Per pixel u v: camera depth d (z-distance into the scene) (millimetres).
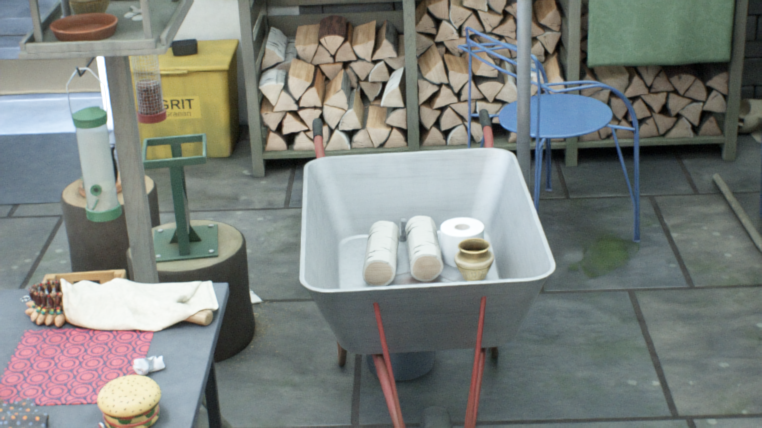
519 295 2948
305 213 3301
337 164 3653
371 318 2978
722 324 3898
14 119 5893
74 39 2711
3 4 7823
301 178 5097
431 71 4946
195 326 2519
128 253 3799
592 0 4740
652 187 4861
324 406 3582
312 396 3632
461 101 5025
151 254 3082
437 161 3658
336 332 3037
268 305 4140
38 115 5928
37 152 5482
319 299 2947
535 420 3476
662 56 4817
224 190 5021
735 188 4818
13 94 6215
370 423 3495
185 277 3680
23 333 2524
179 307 2514
